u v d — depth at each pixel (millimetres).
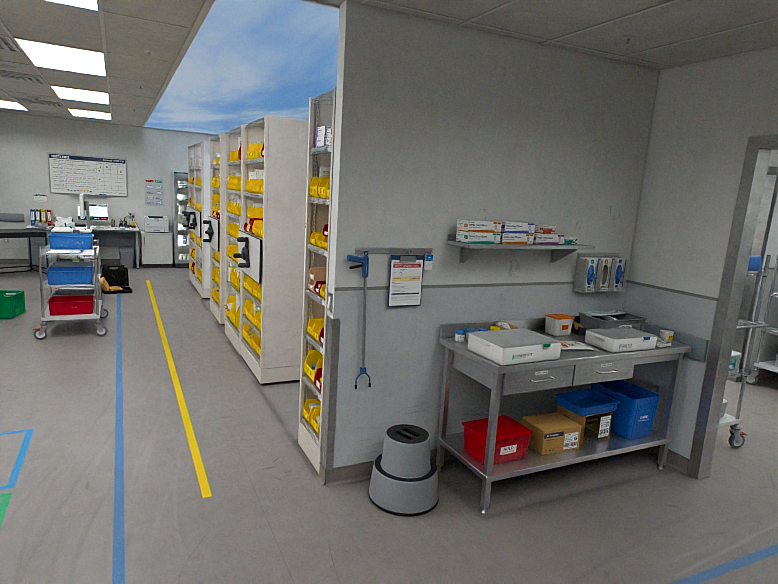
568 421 3475
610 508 3230
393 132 3028
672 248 3767
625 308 4124
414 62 3002
